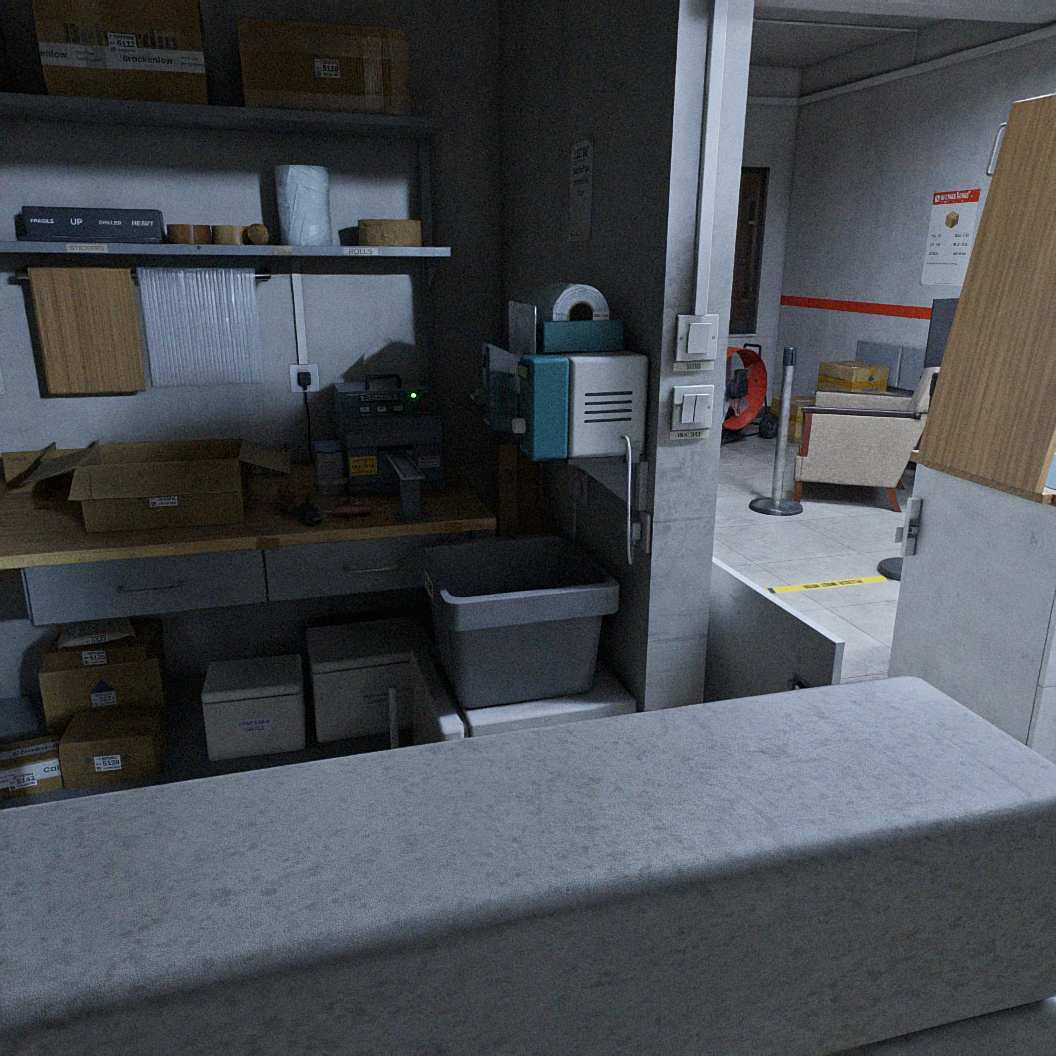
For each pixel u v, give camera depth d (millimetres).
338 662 2422
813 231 7492
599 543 2134
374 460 2383
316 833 253
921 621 2721
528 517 2423
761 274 7910
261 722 2387
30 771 2233
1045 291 2211
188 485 2032
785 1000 259
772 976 255
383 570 2169
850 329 7123
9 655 2718
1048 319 2198
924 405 5113
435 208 2685
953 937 272
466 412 2894
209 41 2405
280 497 2291
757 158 7592
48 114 2237
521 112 2453
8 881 235
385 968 217
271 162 2528
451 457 2924
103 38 2122
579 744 298
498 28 2593
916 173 6307
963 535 2527
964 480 2507
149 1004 203
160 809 264
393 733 2229
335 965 213
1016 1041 294
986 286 2385
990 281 2373
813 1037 267
